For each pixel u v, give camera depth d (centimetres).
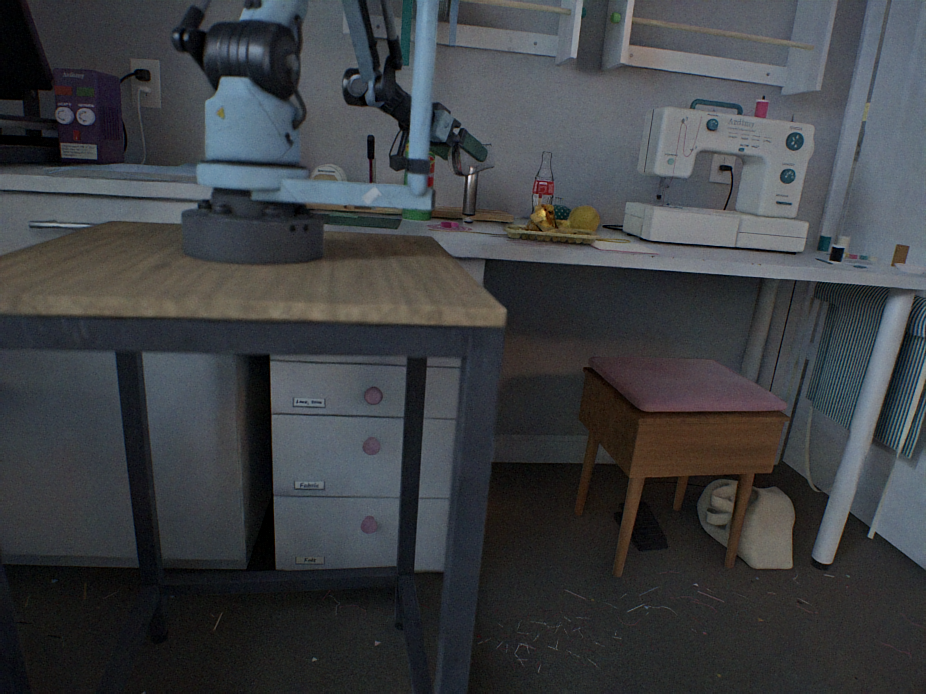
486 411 55.7
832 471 180.5
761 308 175.9
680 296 181.2
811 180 174.7
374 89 92.0
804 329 187.9
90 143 124.7
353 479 120.4
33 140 129.2
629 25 142.0
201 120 151.1
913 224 154.3
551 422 189.1
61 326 46.6
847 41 163.4
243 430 119.7
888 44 161.9
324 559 125.2
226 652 109.0
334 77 151.8
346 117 155.1
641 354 185.5
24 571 123.3
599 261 110.6
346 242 84.3
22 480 112.4
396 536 125.6
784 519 148.8
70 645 106.4
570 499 171.6
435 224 132.3
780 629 126.0
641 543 149.9
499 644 117.0
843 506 141.2
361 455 119.0
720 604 132.8
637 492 133.4
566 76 158.2
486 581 134.9
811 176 174.3
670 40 158.2
